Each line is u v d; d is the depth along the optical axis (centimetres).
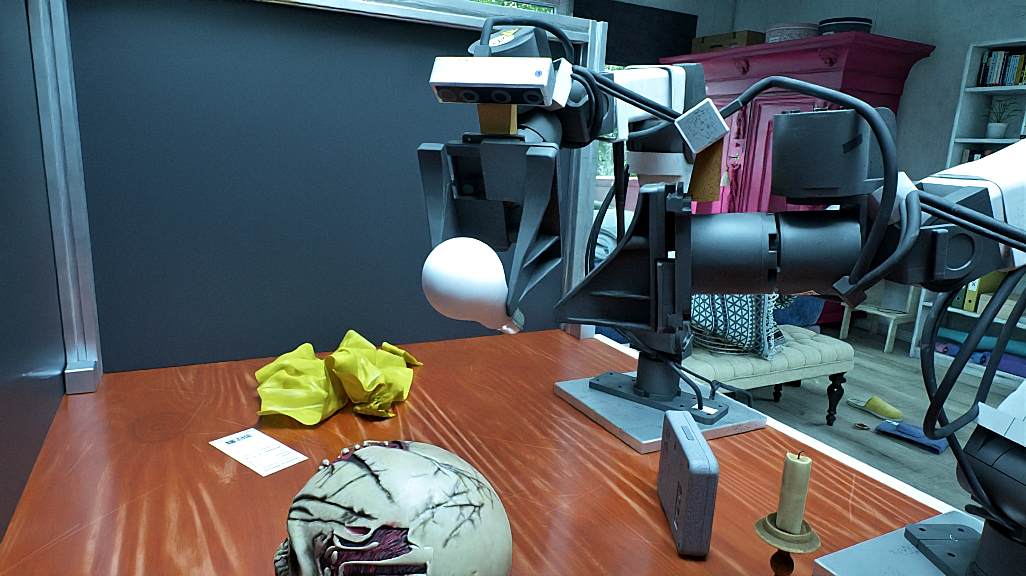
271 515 65.0
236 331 107.3
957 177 44.5
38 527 61.3
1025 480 49.0
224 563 57.5
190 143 98.3
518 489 72.3
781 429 92.4
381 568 40.9
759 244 42.1
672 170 81.1
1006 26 376.4
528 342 126.3
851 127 39.1
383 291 117.3
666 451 69.5
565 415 92.8
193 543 60.0
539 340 127.9
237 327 107.2
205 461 75.0
